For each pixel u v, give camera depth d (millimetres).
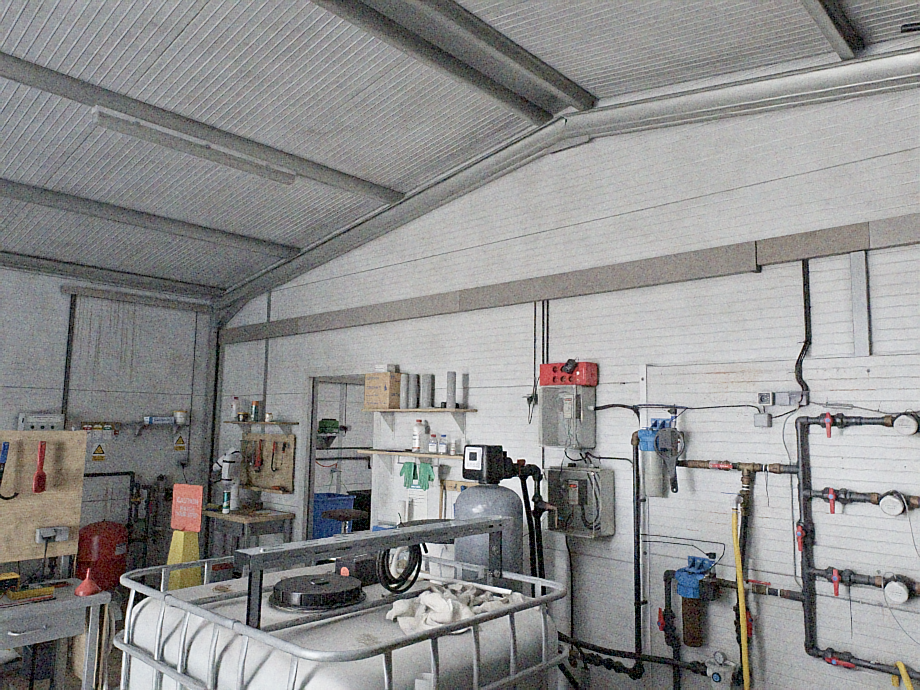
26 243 5691
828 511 3080
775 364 3292
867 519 2976
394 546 1989
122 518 6402
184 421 6742
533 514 3508
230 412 6965
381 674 1620
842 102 3275
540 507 3481
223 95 3942
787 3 2962
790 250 3313
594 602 3928
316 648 1720
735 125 3620
